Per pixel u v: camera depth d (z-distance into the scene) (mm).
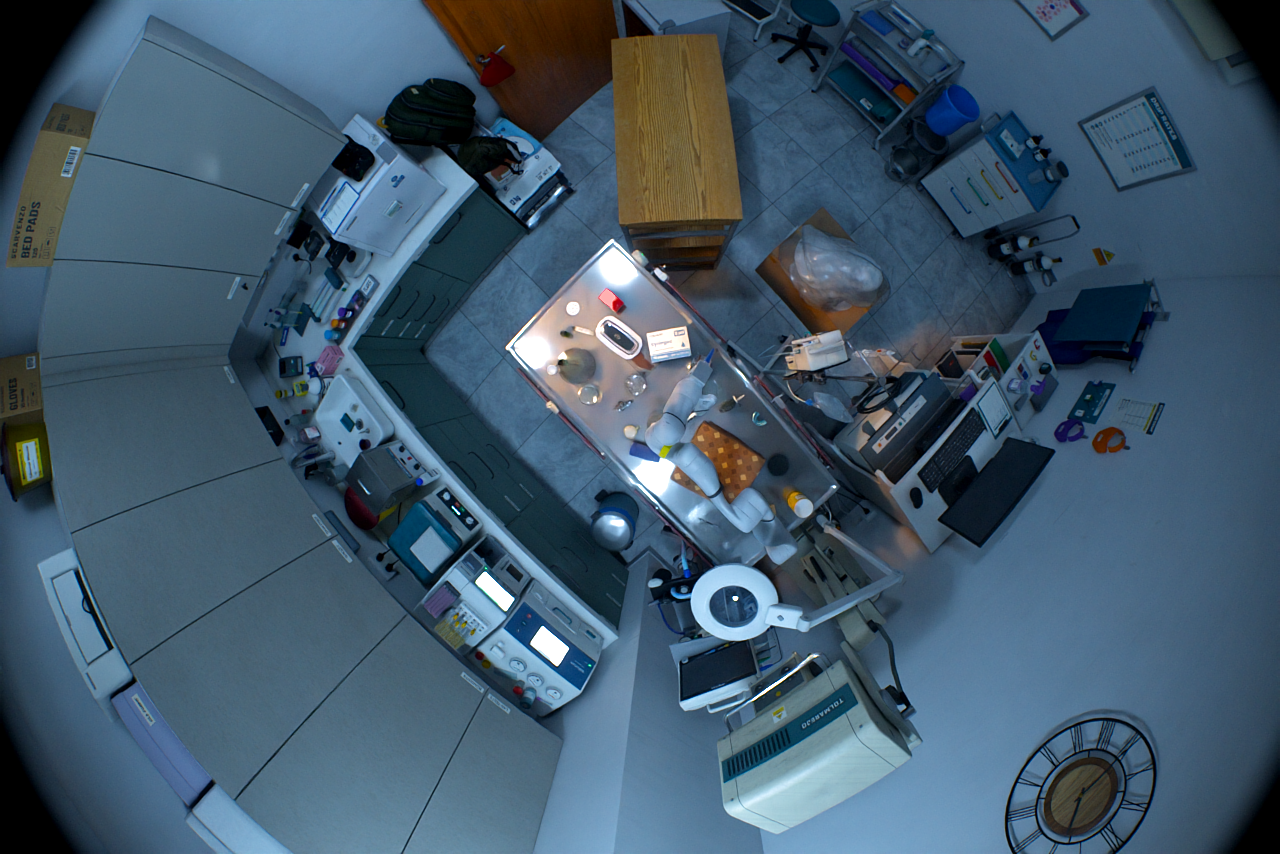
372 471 1460
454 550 1597
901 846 702
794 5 1536
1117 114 612
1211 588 328
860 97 1931
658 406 1624
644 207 1466
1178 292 816
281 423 1661
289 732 610
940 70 1296
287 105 642
